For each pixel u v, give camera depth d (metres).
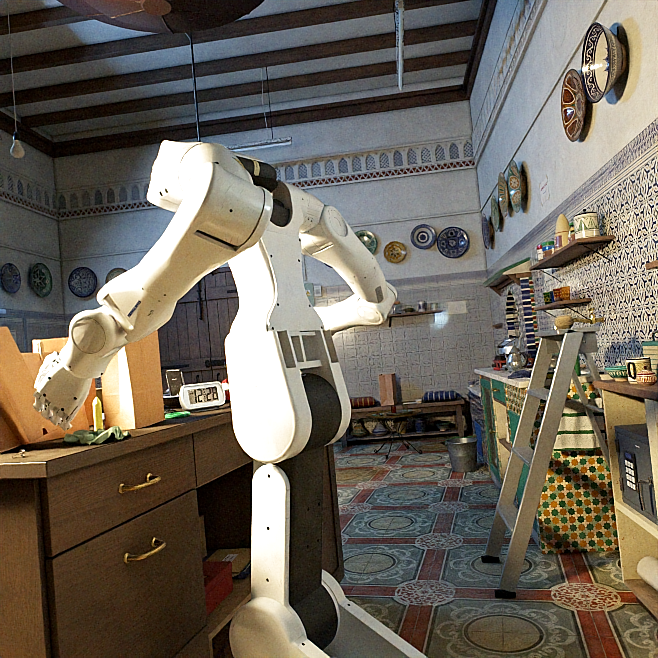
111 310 0.915
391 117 7.004
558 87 3.504
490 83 5.430
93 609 1.071
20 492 0.998
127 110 6.750
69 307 7.429
